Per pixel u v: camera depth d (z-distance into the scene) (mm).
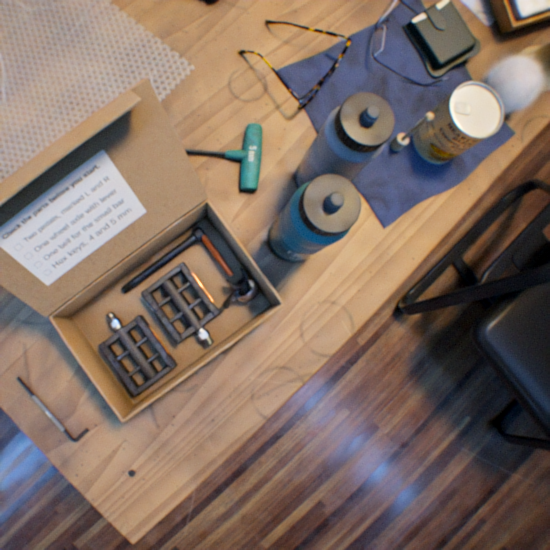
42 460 1434
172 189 477
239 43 612
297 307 598
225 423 592
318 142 465
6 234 404
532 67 536
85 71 609
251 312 593
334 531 1430
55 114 607
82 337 575
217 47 612
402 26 613
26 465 1433
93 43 611
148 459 589
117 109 358
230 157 595
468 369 1454
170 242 594
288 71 610
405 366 1453
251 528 1429
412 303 1316
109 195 439
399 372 1452
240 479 1436
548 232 1475
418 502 1435
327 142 435
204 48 612
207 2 615
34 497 1428
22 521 1425
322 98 609
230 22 614
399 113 609
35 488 1430
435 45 586
